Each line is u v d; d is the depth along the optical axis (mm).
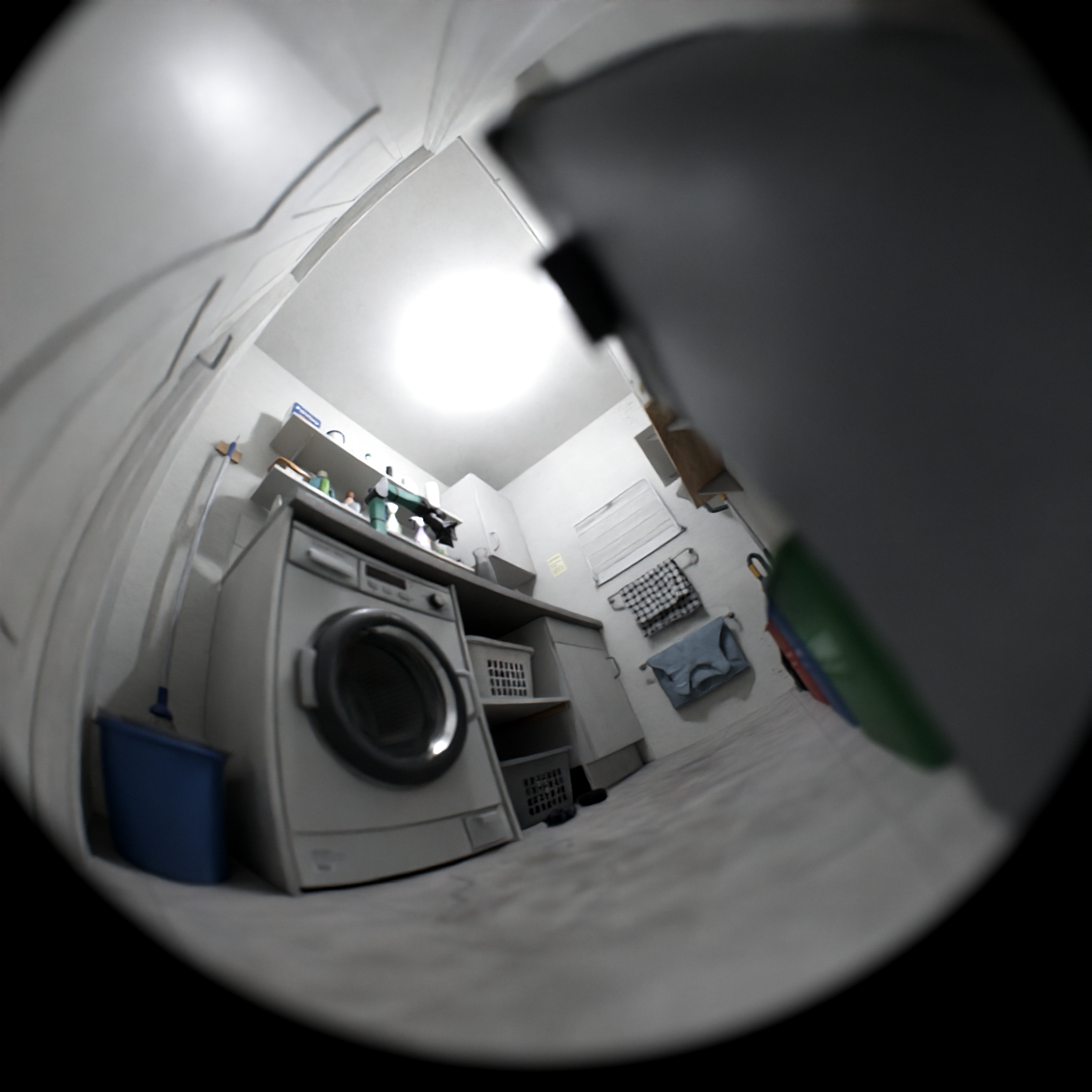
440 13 172
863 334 64
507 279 2041
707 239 102
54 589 144
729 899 97
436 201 1640
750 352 130
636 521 2264
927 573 74
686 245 116
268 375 1738
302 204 517
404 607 931
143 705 382
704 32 141
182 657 597
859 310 61
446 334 2142
